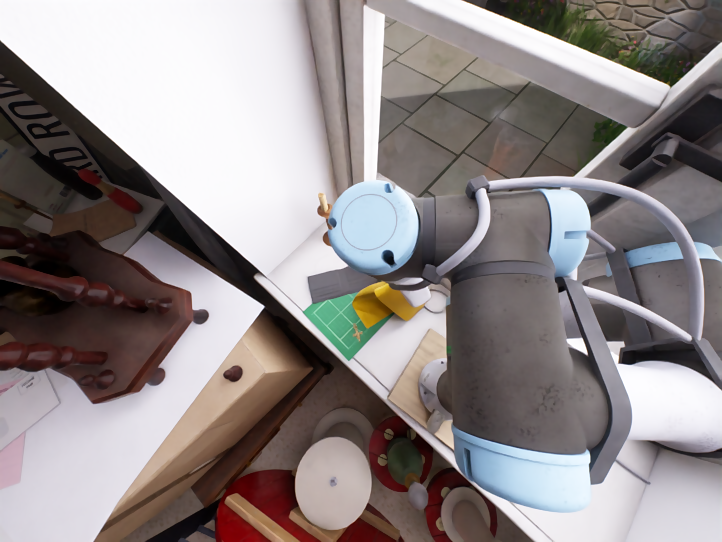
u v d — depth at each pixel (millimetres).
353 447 878
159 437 474
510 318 123
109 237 984
